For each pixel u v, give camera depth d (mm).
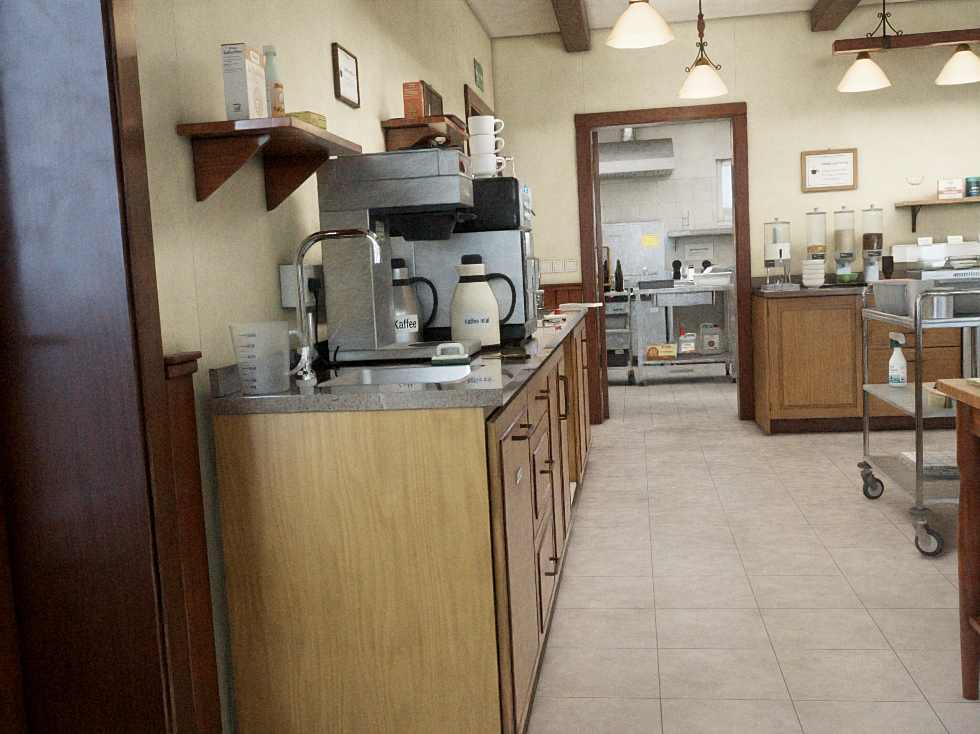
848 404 5984
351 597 1992
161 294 1892
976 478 2357
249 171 2352
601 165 10046
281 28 2608
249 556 2014
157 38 1914
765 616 3049
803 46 6375
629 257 10217
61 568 1822
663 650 2826
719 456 5513
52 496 1809
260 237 2406
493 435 1924
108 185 1728
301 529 1991
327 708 2026
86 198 1736
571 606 3229
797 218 6497
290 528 1994
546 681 2658
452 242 2942
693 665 2712
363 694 2011
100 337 1761
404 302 2822
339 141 2262
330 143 2224
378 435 1946
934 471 3932
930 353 5873
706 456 5532
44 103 1728
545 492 2830
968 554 2374
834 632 2893
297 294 2239
